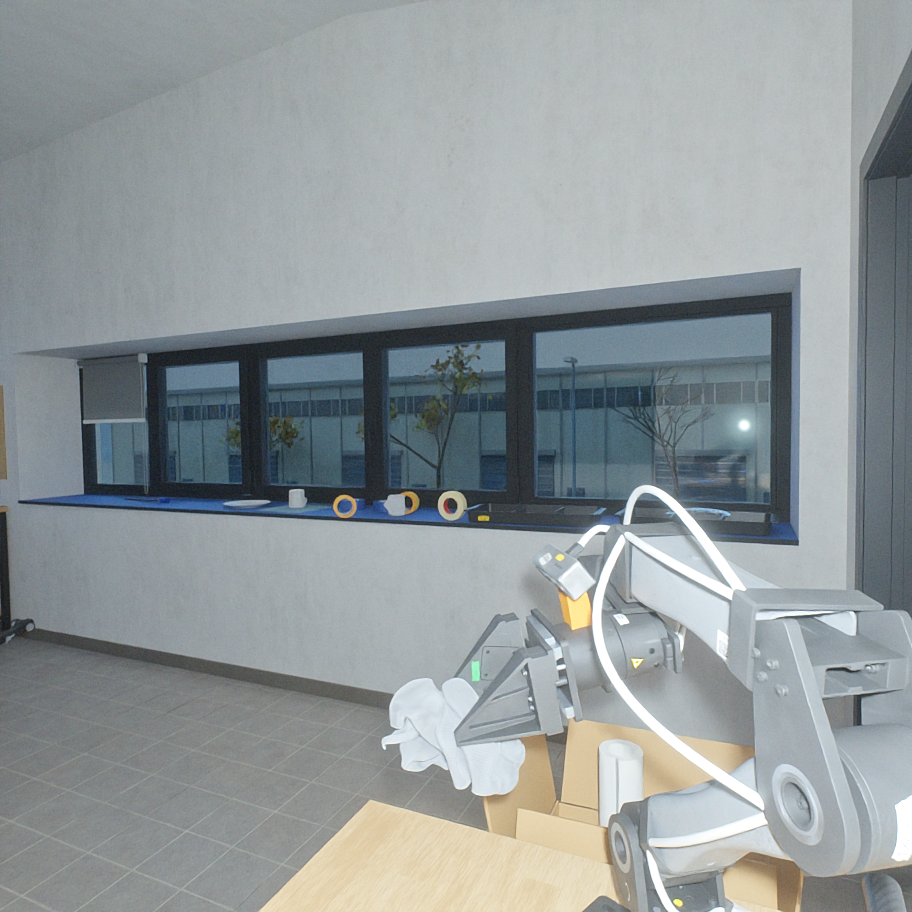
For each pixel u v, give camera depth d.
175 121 3.481
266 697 3.223
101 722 2.969
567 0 2.555
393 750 2.664
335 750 2.672
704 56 2.353
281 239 3.212
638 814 0.529
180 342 3.820
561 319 3.079
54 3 2.784
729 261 2.348
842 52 2.171
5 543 4.253
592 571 0.622
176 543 3.623
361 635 3.115
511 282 2.708
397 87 2.896
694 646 2.461
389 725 2.893
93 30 2.971
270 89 3.199
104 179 3.739
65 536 4.038
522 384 3.178
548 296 2.676
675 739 0.381
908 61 1.372
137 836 2.117
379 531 3.044
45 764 2.594
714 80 2.342
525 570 2.740
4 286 4.187
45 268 4.002
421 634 2.972
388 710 3.050
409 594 2.990
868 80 1.873
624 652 0.554
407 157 2.891
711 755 0.955
